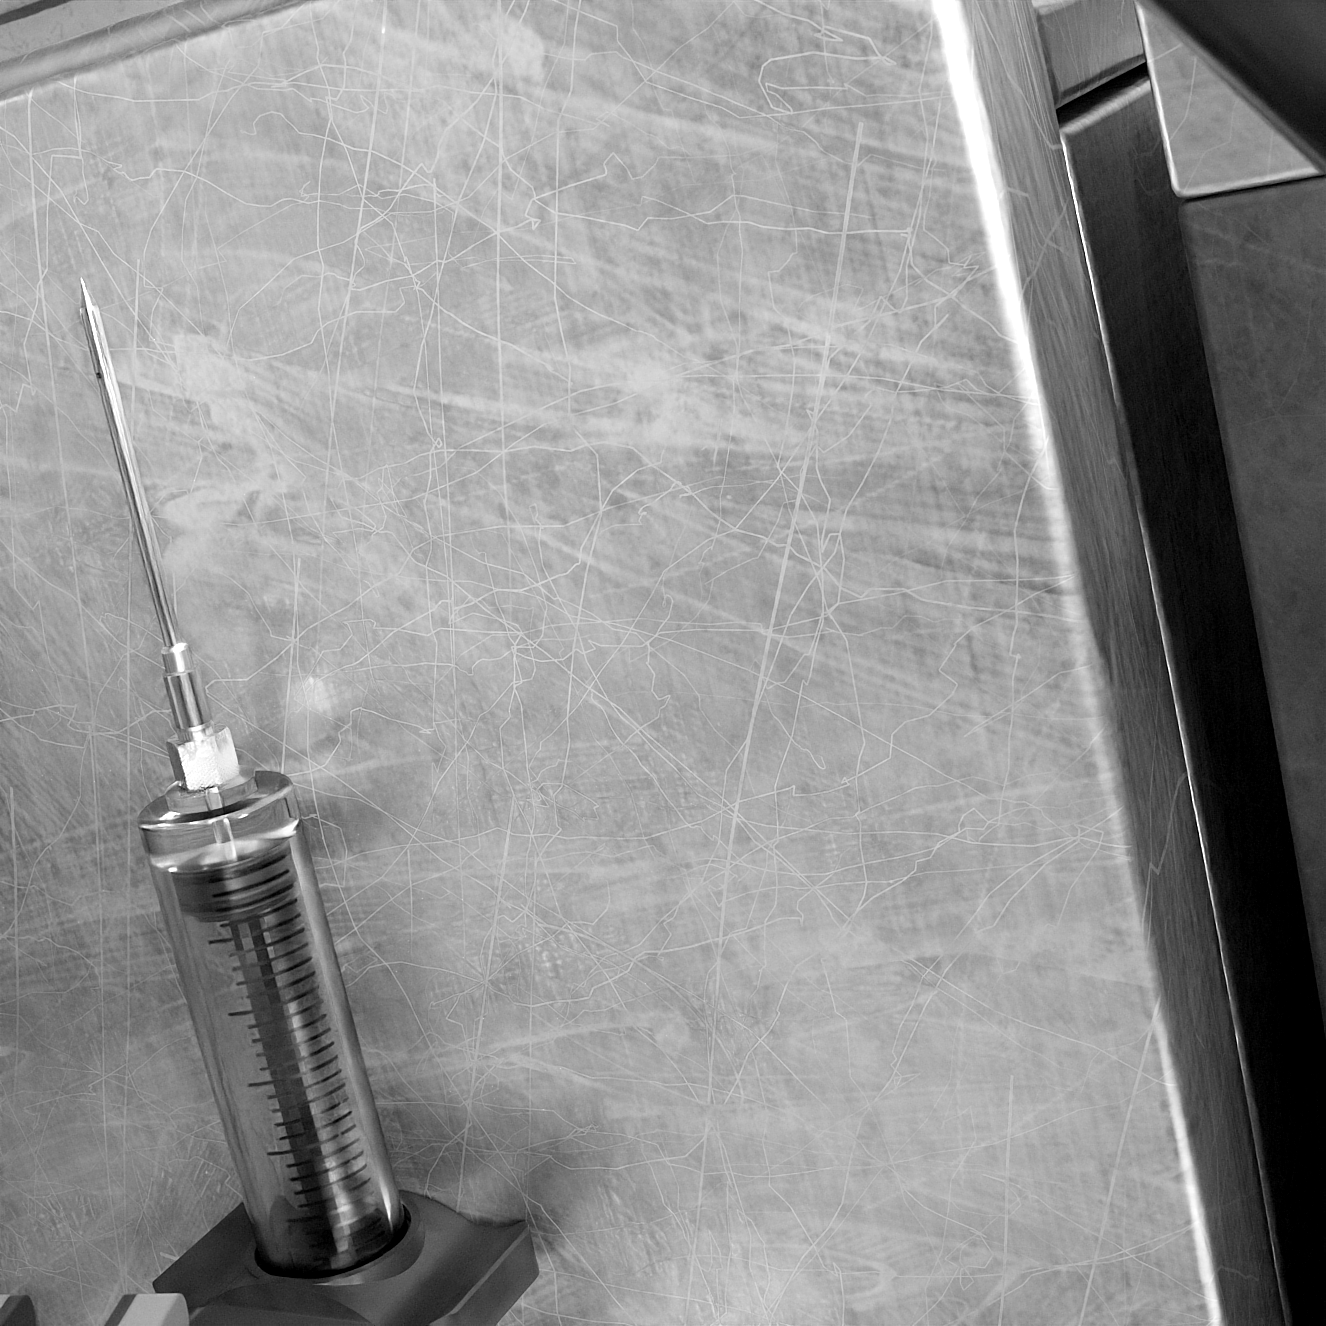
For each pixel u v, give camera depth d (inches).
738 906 14.26
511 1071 15.59
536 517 13.85
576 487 13.65
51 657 16.04
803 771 13.69
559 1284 16.16
